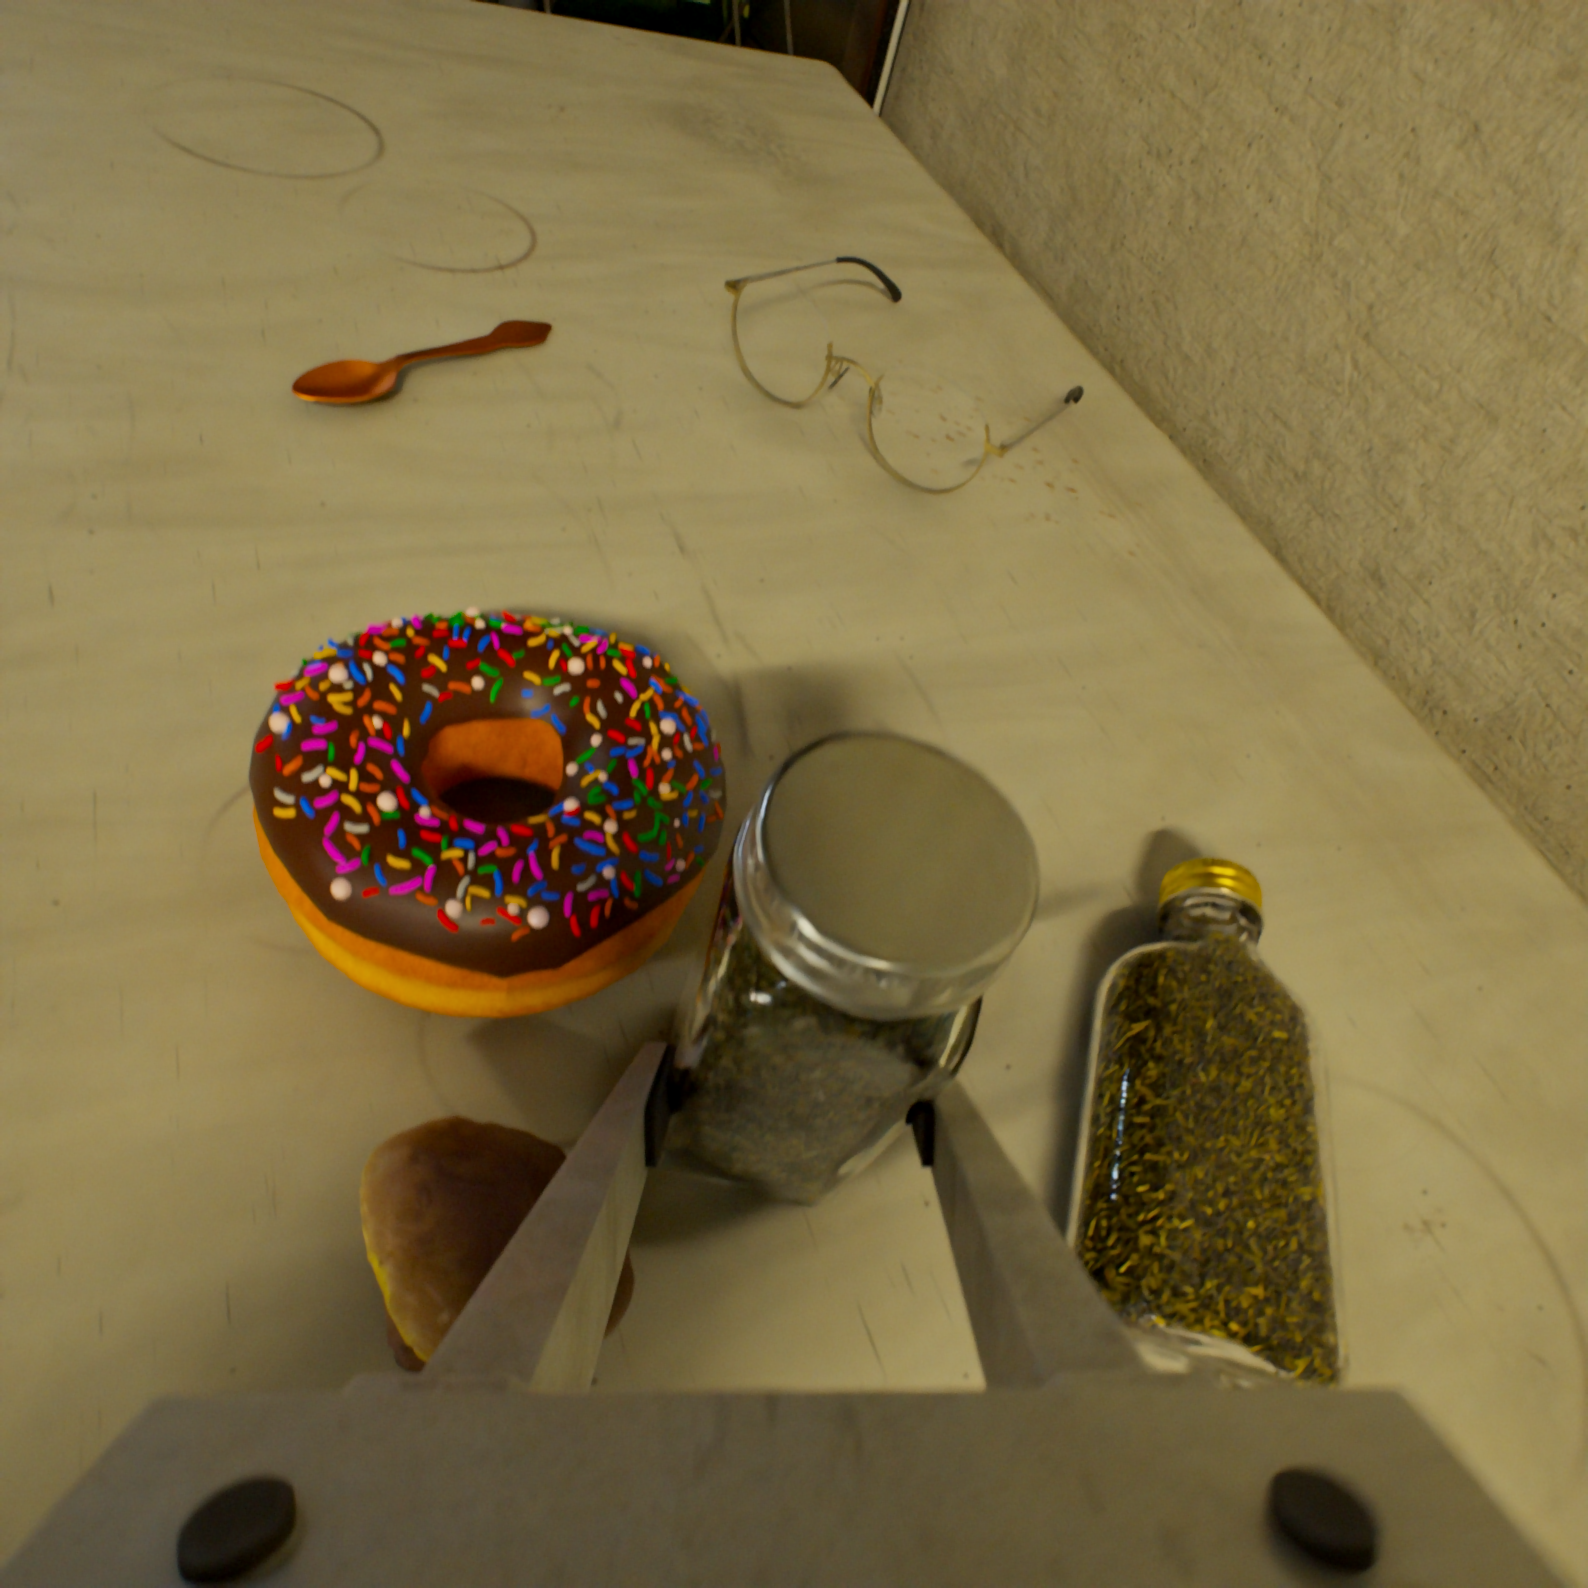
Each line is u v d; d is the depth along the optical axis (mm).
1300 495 540
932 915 137
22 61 424
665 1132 177
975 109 733
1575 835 446
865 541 370
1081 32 630
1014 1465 64
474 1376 88
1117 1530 59
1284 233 524
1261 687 377
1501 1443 224
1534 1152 276
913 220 566
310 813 193
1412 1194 258
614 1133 151
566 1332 107
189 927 220
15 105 402
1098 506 427
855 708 315
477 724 233
